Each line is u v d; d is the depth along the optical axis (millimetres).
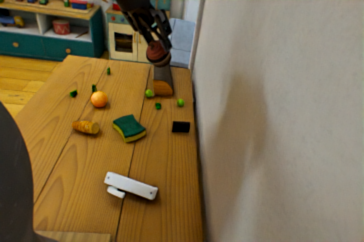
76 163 615
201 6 962
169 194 581
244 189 347
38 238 321
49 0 2416
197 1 1898
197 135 827
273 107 280
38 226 484
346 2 179
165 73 920
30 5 2232
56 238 460
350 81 168
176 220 532
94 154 646
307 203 202
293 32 250
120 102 842
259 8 354
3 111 177
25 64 2416
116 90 896
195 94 978
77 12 2275
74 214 512
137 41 2535
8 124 175
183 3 2597
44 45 2432
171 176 624
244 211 339
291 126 238
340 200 167
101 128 728
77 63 1014
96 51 2568
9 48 2449
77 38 2435
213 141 575
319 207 187
